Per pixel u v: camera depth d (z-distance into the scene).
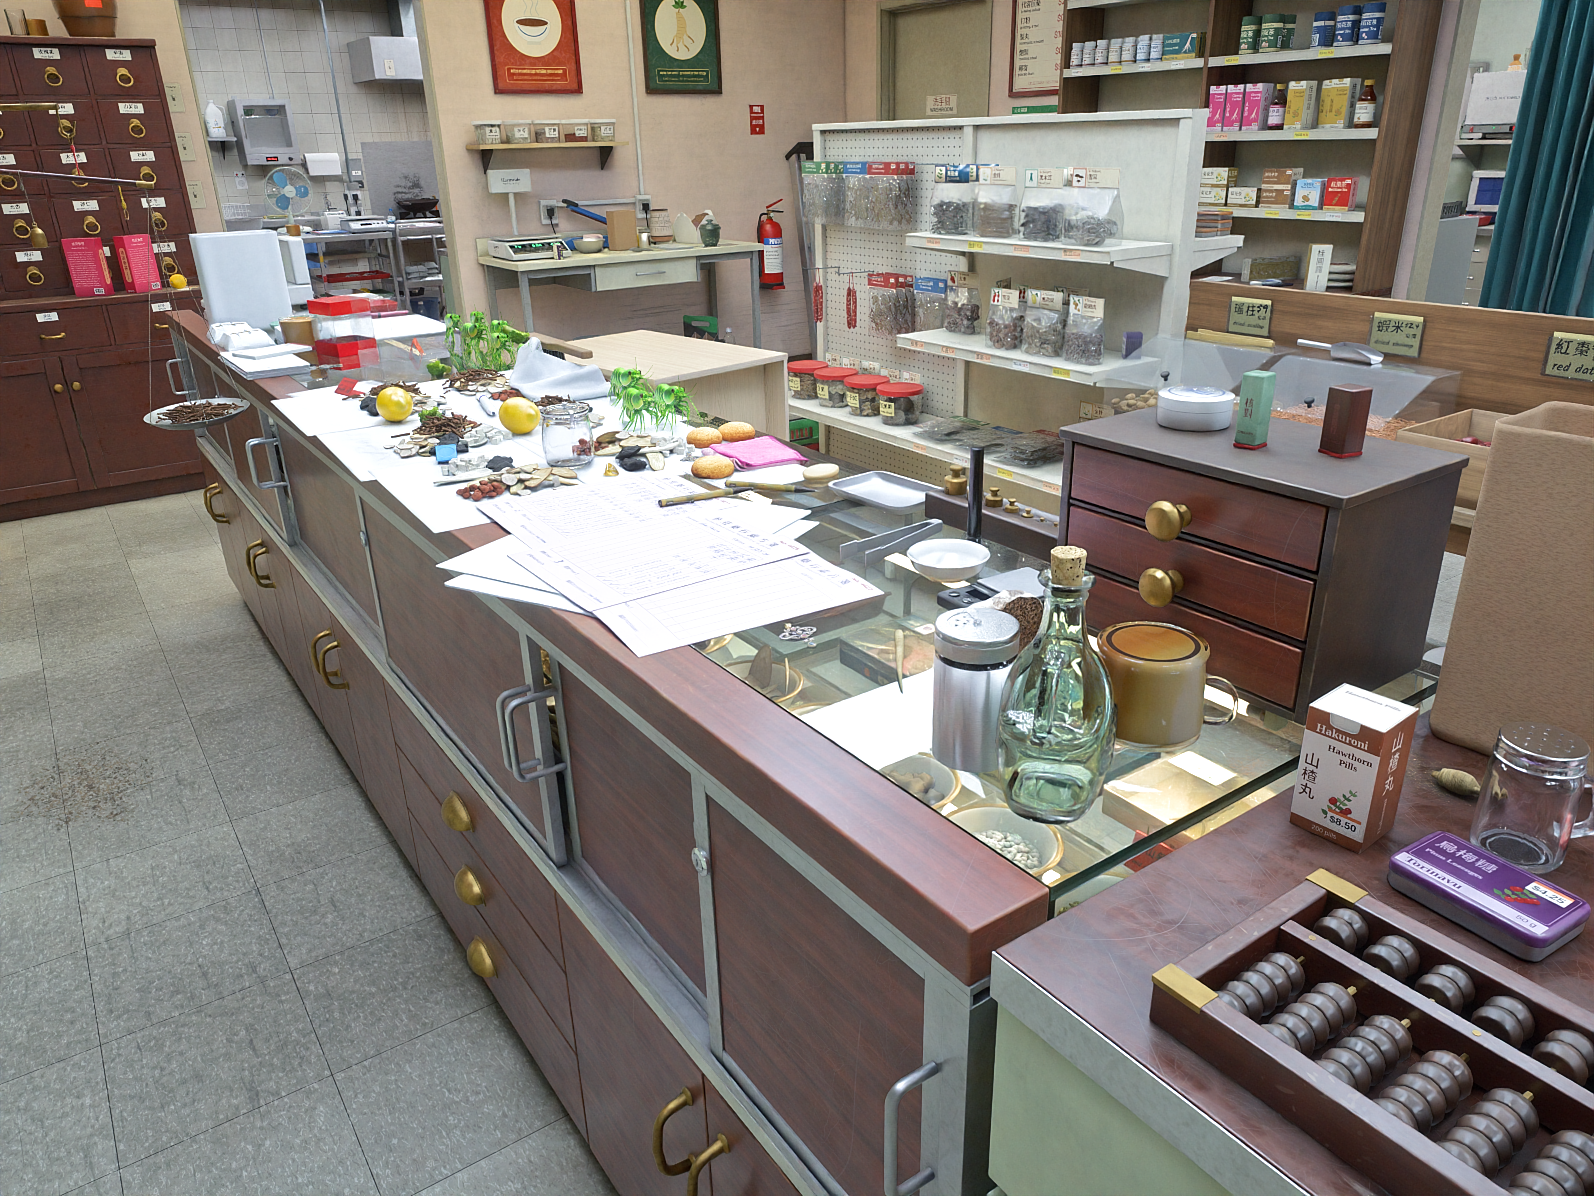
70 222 4.549
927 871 0.726
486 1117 1.726
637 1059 1.281
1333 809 0.738
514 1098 1.759
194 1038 1.894
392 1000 1.968
